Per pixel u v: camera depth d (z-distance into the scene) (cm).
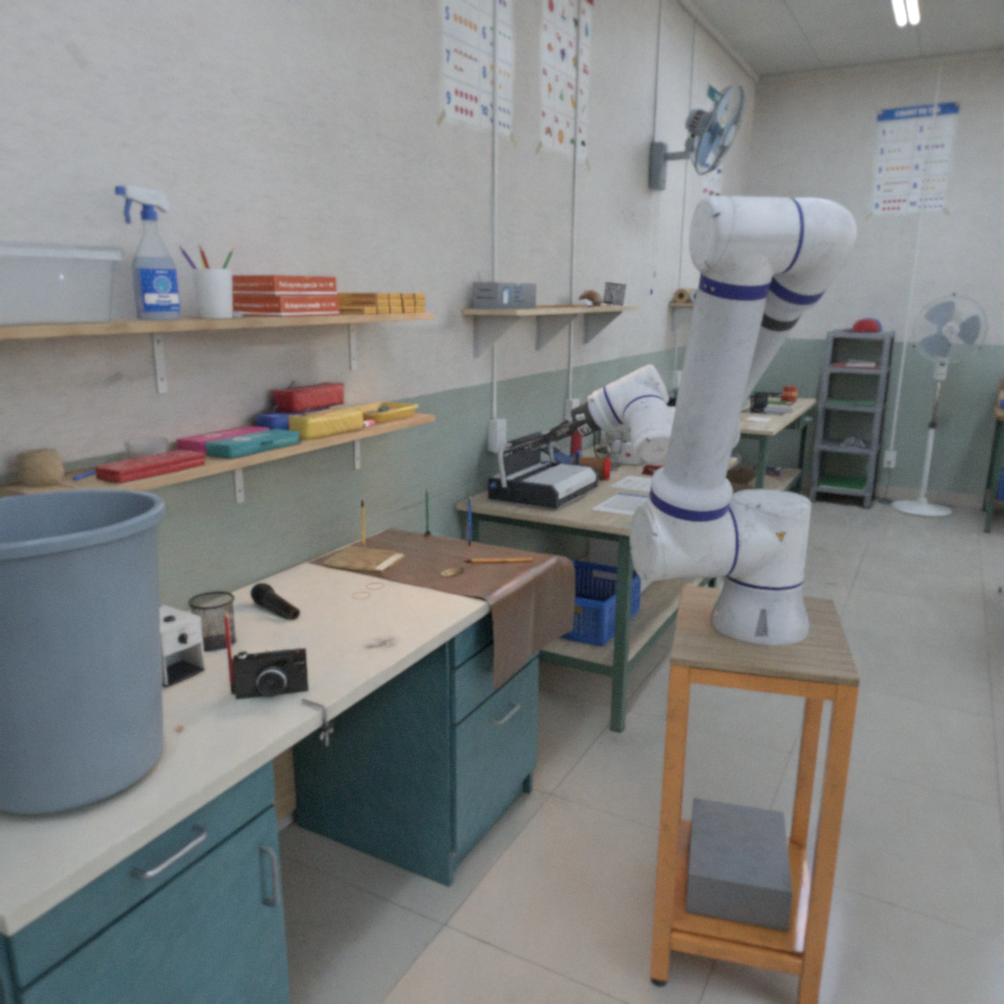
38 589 103.8
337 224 219.7
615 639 275.1
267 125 193.9
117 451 169.5
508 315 271.2
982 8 446.5
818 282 138.7
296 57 199.2
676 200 468.0
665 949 176.2
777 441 640.0
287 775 225.5
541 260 328.3
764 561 163.1
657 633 308.4
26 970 104.1
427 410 269.5
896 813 239.7
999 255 544.6
